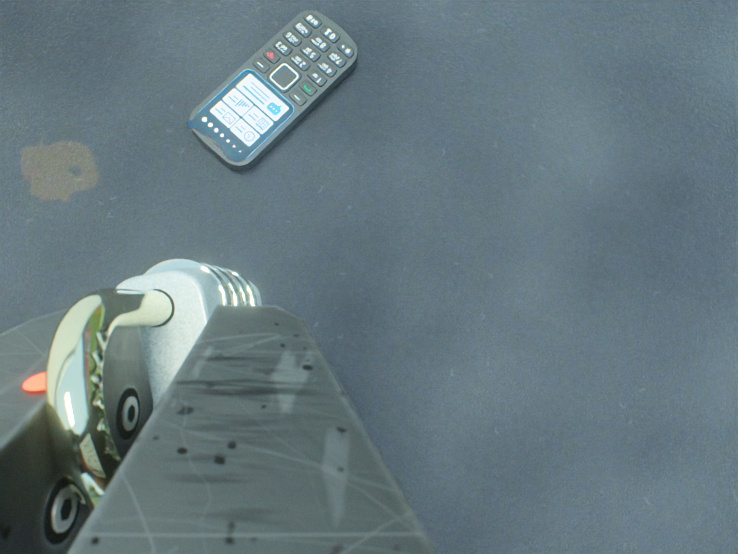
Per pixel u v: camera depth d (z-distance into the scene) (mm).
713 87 444
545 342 397
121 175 399
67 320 72
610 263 411
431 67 431
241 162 387
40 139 400
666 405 394
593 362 396
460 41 437
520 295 402
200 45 422
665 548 376
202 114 392
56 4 420
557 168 422
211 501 52
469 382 388
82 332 71
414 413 382
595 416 389
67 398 67
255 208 401
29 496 64
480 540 369
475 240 407
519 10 445
